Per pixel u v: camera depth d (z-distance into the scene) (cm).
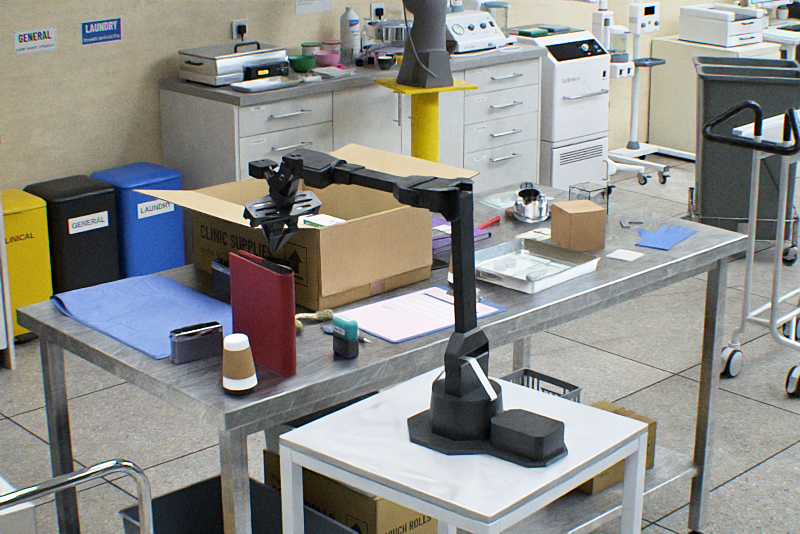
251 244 326.3
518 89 687.9
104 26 584.7
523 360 434.1
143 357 287.5
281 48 604.2
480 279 335.1
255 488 344.2
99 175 581.3
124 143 605.3
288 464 251.1
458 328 246.1
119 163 605.8
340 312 313.2
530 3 763.1
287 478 252.2
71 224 554.4
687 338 555.8
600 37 762.6
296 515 254.5
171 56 612.1
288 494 253.1
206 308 315.4
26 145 572.0
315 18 663.0
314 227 308.6
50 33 567.6
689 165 835.0
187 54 595.4
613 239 368.2
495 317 310.9
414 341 296.8
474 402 245.2
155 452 455.4
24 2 556.2
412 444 247.7
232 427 262.9
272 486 350.9
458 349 244.4
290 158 258.3
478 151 678.0
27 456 450.5
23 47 560.3
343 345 287.2
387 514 327.3
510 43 698.2
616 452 248.9
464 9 700.7
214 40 626.0
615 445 247.8
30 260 544.6
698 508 394.1
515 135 693.6
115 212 568.3
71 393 501.8
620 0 815.8
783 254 645.5
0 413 483.6
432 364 303.5
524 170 703.8
